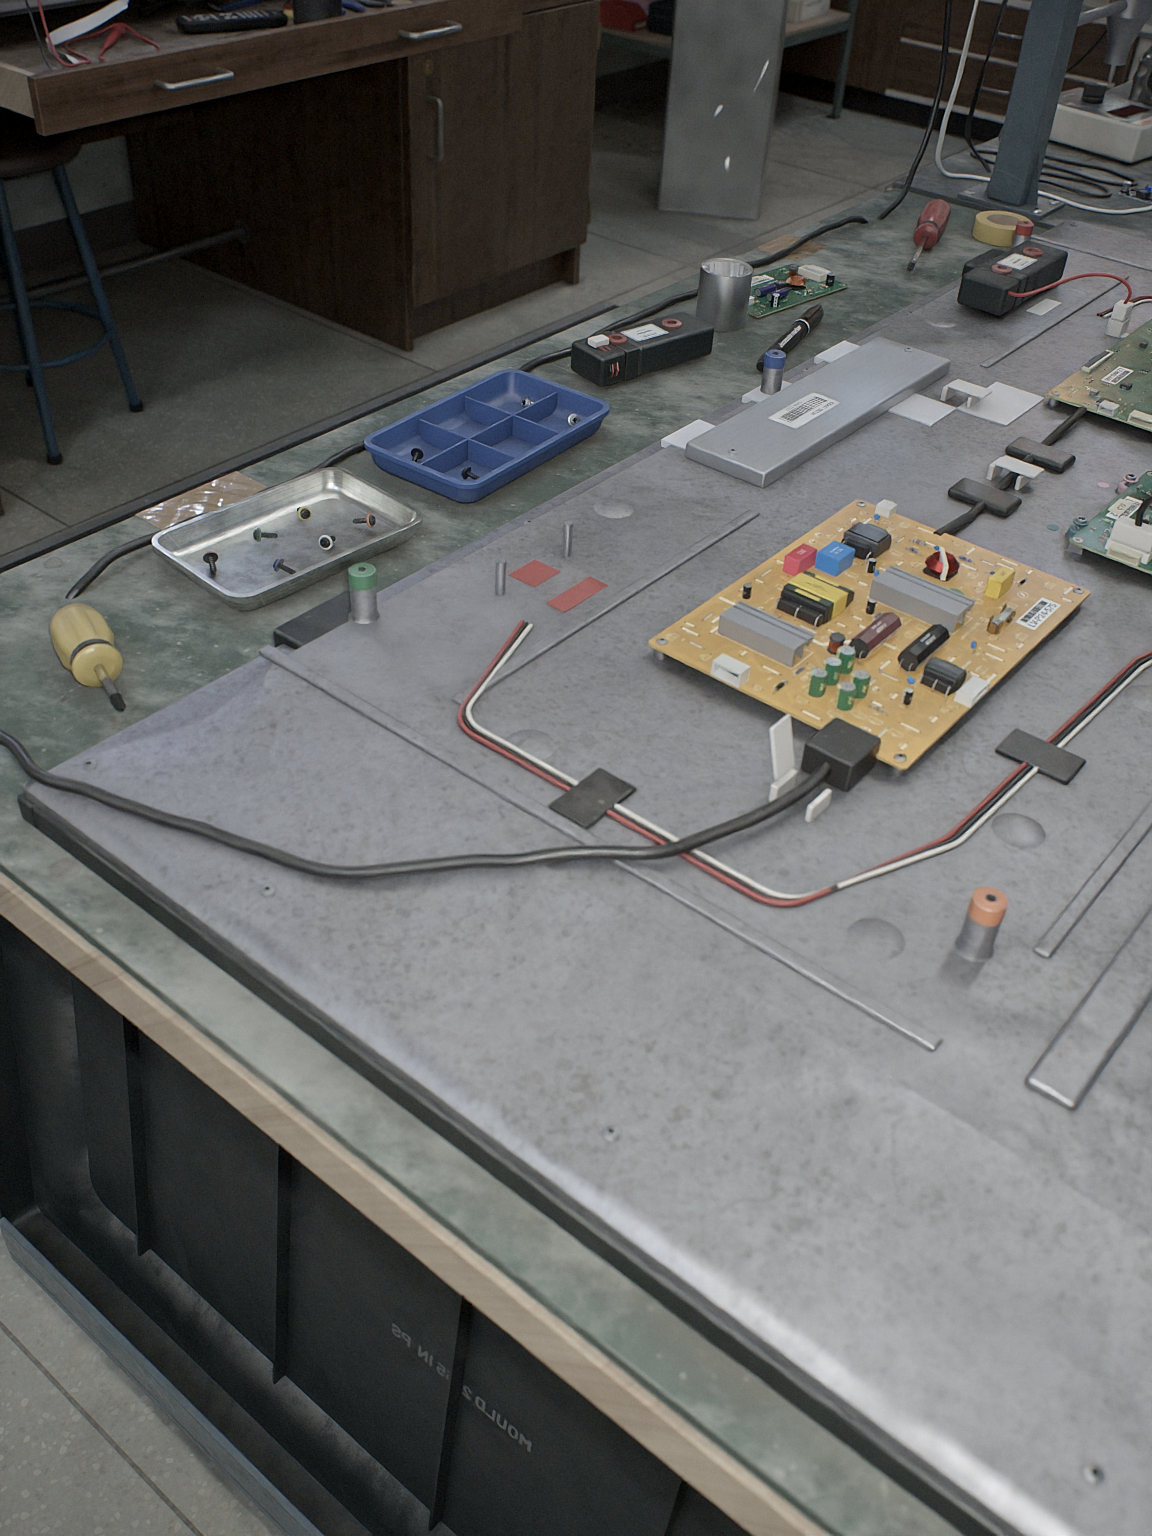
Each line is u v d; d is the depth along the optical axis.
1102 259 1.309
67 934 0.670
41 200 3.264
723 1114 0.560
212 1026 0.621
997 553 0.882
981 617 0.807
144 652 0.835
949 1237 0.520
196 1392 1.032
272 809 0.687
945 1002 0.592
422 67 2.728
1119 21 1.586
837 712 0.730
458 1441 0.867
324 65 2.185
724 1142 0.550
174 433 2.729
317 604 0.884
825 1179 0.539
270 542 0.935
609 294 3.390
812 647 0.775
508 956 0.619
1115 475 0.972
